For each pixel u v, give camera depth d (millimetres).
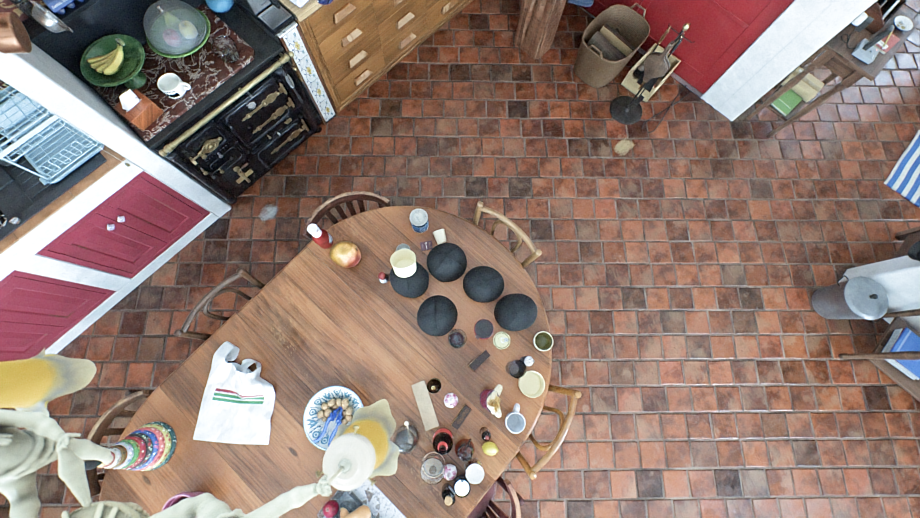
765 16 2504
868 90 3234
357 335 1914
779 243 2887
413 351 1901
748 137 3100
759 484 2486
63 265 2167
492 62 3219
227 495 1732
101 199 2063
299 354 1886
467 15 3329
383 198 2066
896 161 3080
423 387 1855
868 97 3217
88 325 2617
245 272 1873
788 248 2879
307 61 2480
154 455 1677
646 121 3104
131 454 1587
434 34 3276
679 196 2962
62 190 1939
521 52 3250
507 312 1825
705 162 3037
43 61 1706
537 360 1904
